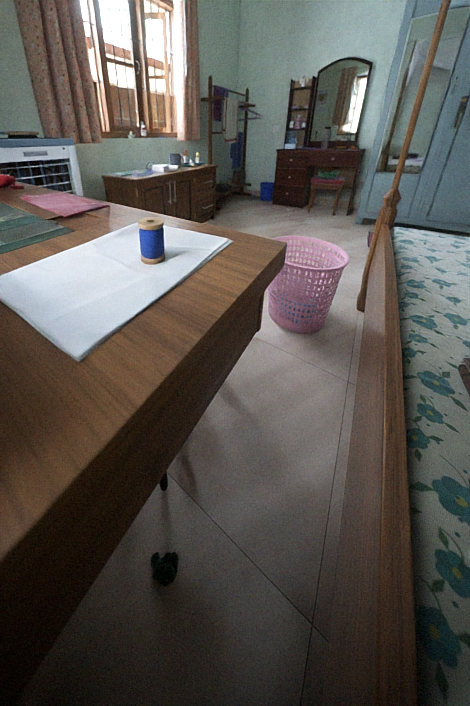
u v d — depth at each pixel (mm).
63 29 1530
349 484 415
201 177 2361
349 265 1720
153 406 123
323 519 581
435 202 2100
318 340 1092
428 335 480
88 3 1837
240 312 201
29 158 1242
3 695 107
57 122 1616
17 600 80
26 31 1410
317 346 1061
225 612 470
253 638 445
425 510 261
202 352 157
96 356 140
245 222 2634
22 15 1387
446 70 1844
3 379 127
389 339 416
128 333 156
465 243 881
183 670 419
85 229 341
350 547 313
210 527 572
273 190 3221
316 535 558
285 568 516
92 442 100
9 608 78
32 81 1515
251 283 209
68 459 95
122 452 110
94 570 142
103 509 138
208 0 2678
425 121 1989
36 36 1411
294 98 3099
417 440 320
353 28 2599
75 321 164
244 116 3493
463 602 206
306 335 1121
